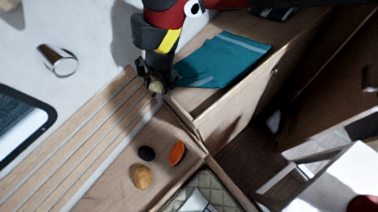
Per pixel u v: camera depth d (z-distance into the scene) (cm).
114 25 38.6
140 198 52.4
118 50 42.9
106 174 60.4
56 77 33.2
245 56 53.8
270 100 118.6
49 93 33.5
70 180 48.8
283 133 112.9
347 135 107.8
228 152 120.7
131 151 64.1
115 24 38.7
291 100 127.6
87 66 37.8
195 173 53.6
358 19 62.1
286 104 133.4
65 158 43.7
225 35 64.1
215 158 120.3
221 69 52.5
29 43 27.1
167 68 34.2
